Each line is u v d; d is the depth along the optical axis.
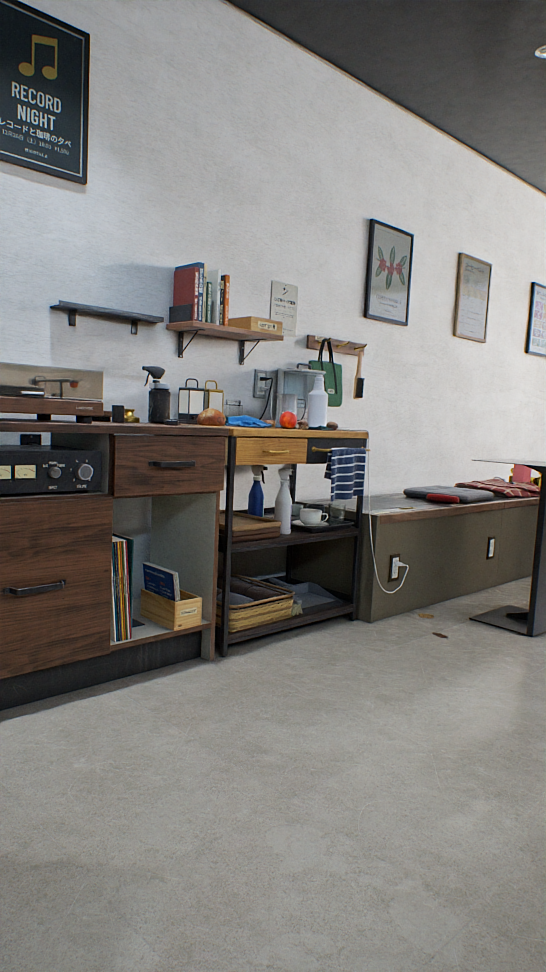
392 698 2.029
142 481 1.970
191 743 1.694
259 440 2.299
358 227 3.143
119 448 1.904
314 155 2.891
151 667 2.157
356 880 1.216
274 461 2.360
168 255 2.442
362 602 2.794
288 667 2.241
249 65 2.594
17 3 1.957
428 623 2.809
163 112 2.358
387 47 2.741
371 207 3.190
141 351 2.411
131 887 1.171
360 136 3.079
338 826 1.377
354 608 2.781
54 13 2.055
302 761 1.632
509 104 3.175
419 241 3.485
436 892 1.194
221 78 2.511
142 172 2.329
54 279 2.156
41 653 1.810
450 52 2.754
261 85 2.646
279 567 3.039
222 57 2.503
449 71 2.904
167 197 2.410
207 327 2.387
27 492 1.753
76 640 1.879
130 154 2.289
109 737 1.704
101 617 1.927
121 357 2.357
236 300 2.686
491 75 2.919
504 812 1.454
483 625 2.817
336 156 2.986
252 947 1.051
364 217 3.164
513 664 2.369
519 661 2.402
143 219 2.353
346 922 1.113
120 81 2.232
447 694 2.079
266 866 1.243
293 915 1.123
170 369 2.506
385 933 1.092
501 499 3.538
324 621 2.769
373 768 1.614
